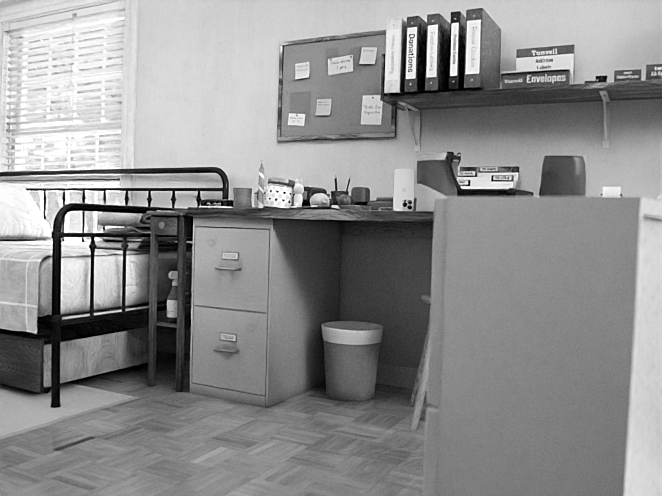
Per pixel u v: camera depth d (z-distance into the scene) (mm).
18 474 1723
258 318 2471
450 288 1144
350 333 2550
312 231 2714
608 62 2449
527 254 1058
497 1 2639
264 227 2451
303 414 2391
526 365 1060
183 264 2624
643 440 1149
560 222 1024
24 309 2366
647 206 992
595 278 992
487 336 1102
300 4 3066
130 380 2801
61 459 1848
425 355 2288
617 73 2229
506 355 1081
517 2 2602
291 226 2559
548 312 1037
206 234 2578
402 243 2850
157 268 2707
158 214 2643
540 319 1046
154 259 2689
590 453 997
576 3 2498
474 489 1118
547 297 1038
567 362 1019
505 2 2624
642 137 2400
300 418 2340
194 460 1888
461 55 2459
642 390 1115
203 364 2596
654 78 2180
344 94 2952
